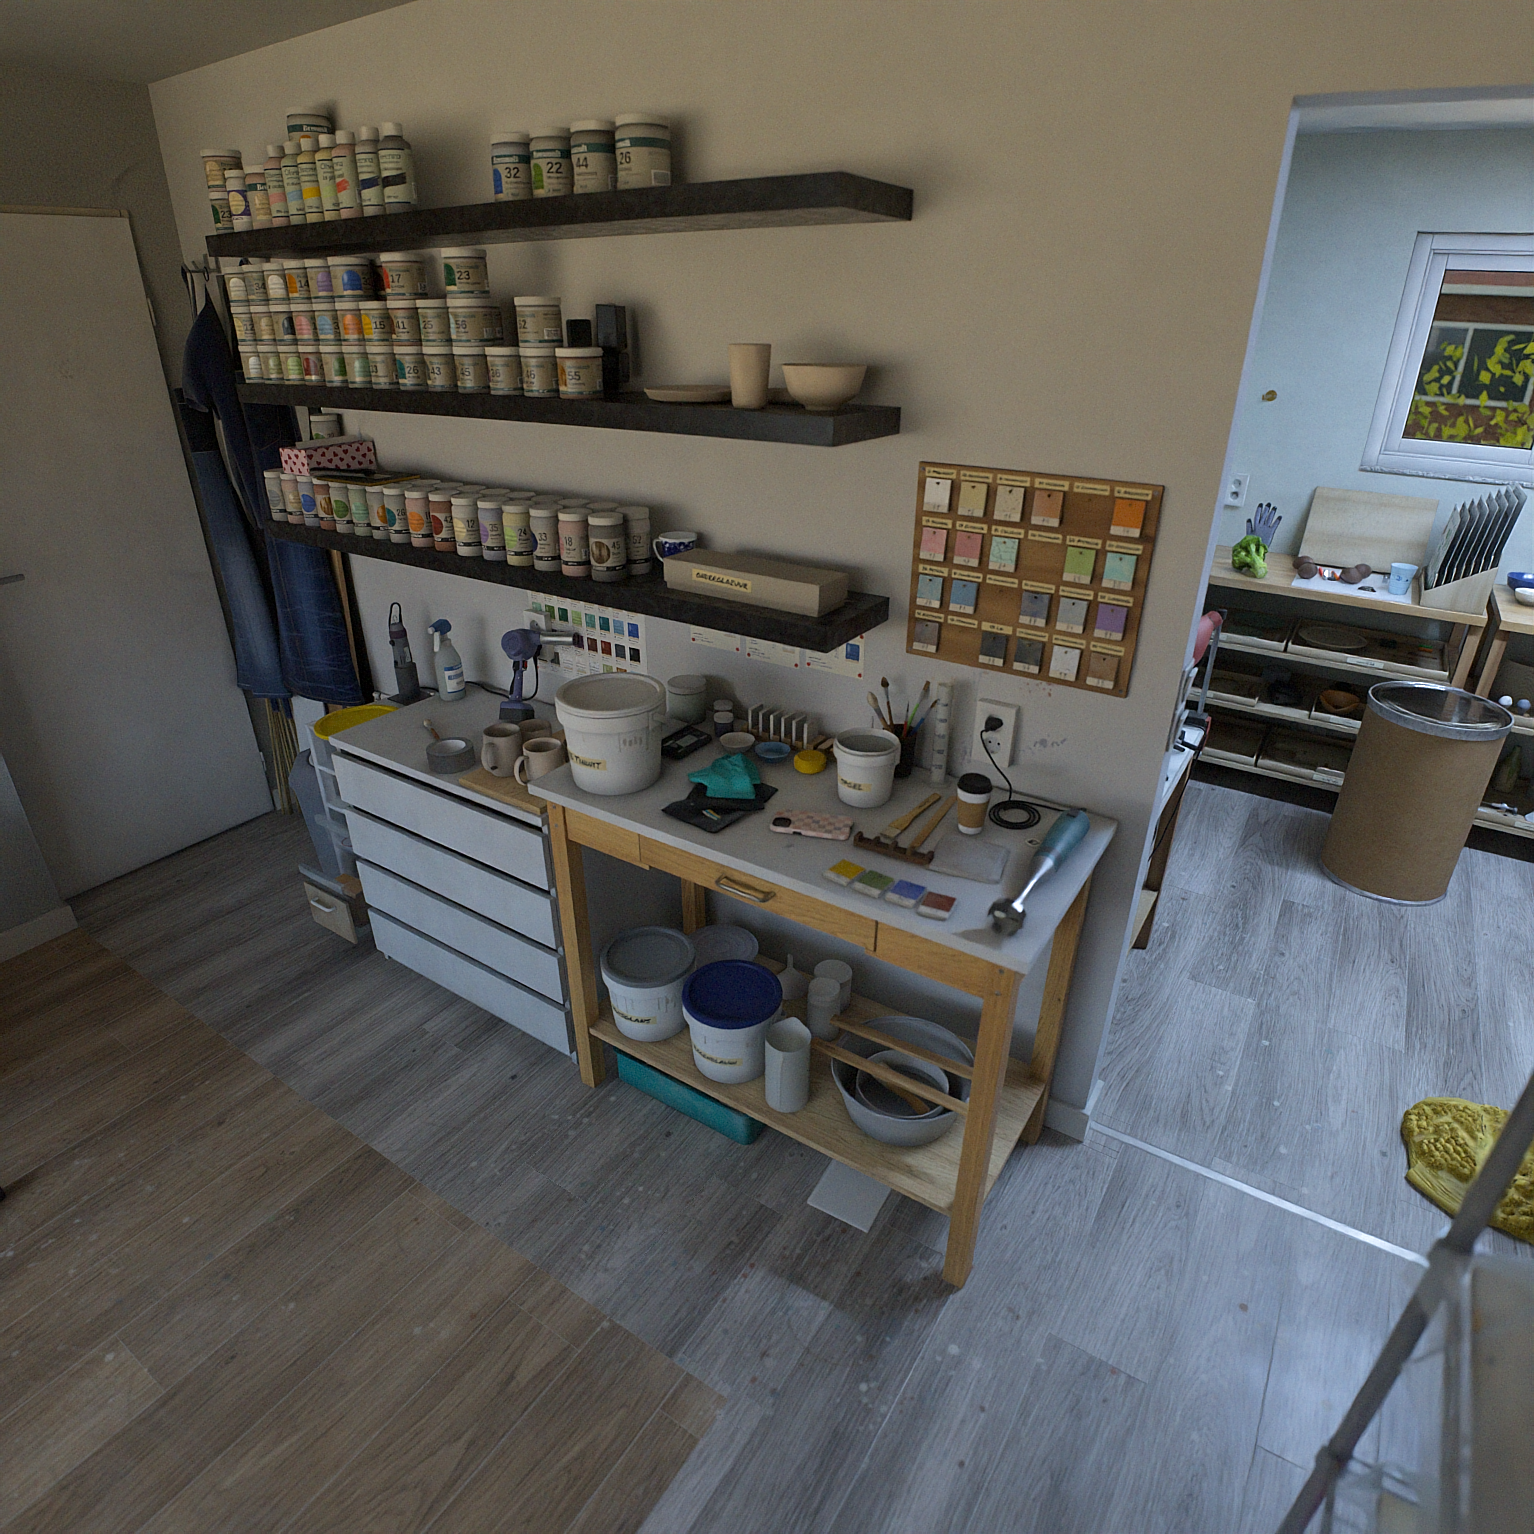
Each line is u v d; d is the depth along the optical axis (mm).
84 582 2809
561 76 1870
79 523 2755
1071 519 1643
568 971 2166
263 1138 2145
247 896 3050
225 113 2469
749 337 1868
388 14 2045
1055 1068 2145
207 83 2464
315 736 2664
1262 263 1354
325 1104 2246
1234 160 1323
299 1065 2362
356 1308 1773
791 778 1964
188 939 2833
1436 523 3501
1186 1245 1913
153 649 3035
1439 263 3257
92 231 2580
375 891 2594
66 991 2598
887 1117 1831
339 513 2441
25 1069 2319
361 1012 2549
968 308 1614
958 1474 1521
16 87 2353
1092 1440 1567
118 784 3045
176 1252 1868
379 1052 2411
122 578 2899
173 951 2778
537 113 1934
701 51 1692
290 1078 2321
